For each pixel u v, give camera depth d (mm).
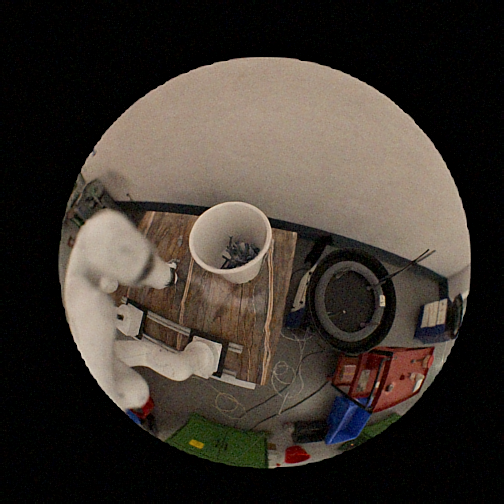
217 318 633
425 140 286
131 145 810
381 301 782
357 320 800
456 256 870
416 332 1295
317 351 1357
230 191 1363
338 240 1646
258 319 636
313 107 525
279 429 992
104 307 99
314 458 636
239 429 983
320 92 415
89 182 1187
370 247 1561
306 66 243
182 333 572
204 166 1111
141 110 456
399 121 329
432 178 500
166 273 220
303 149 818
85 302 76
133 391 114
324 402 1122
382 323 768
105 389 52
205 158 1028
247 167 1066
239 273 510
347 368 1122
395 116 315
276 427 1006
